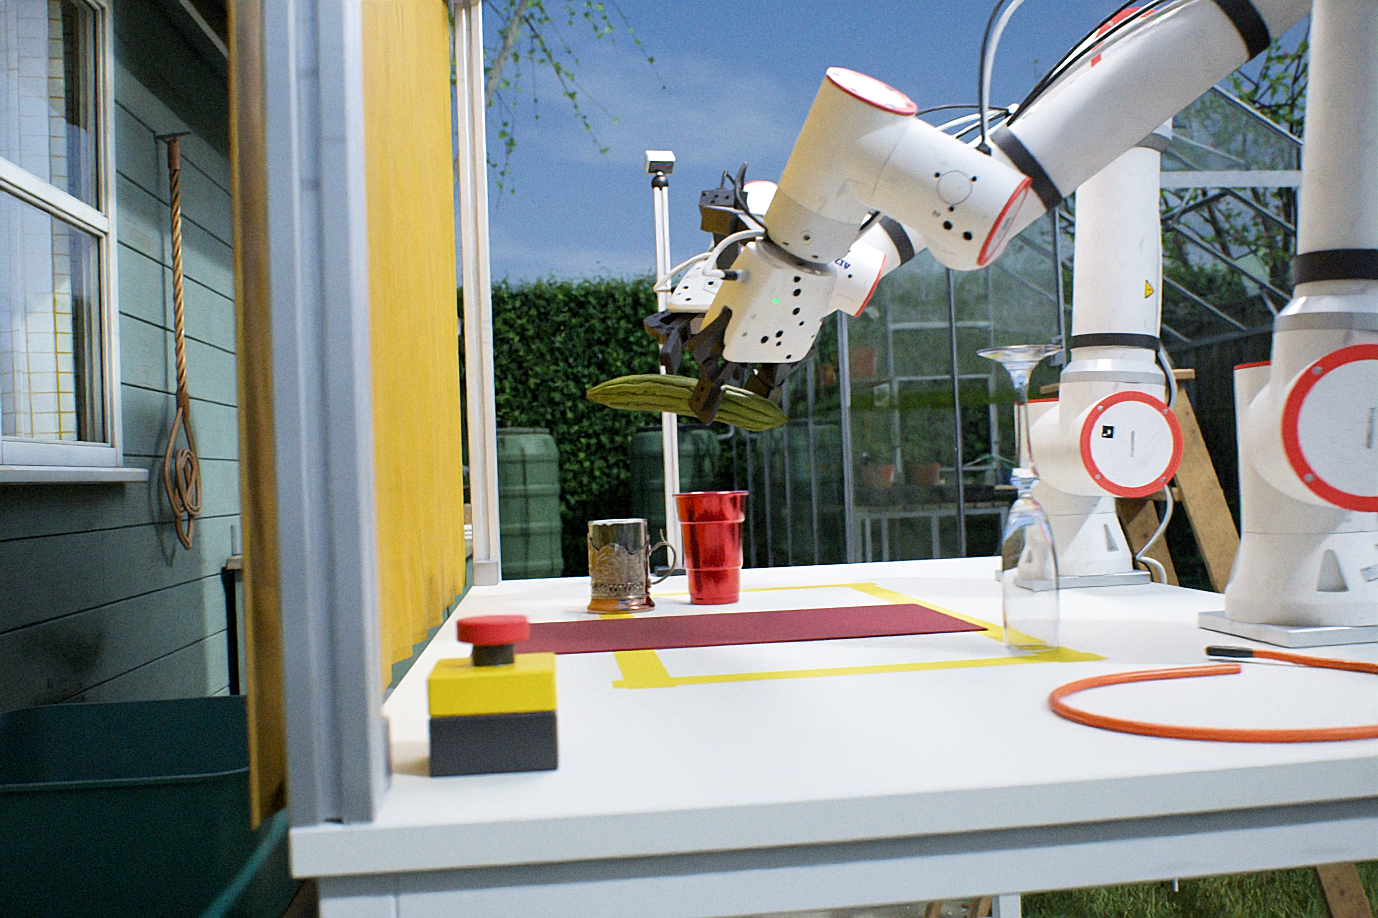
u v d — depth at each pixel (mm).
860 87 1034
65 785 1015
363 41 1005
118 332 1964
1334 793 635
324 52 590
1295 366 910
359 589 587
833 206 1054
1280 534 1029
